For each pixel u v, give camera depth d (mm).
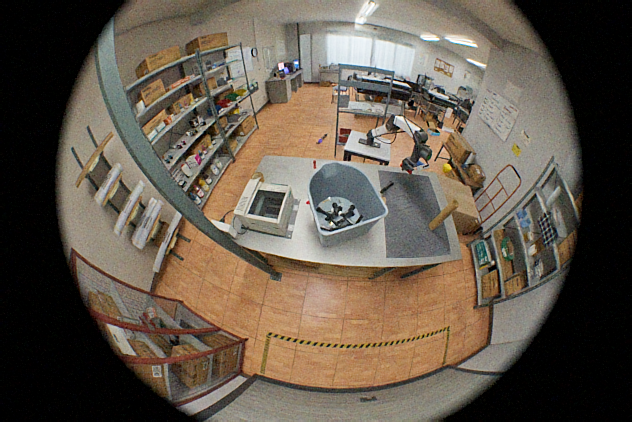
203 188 1846
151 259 1032
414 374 476
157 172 255
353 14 2492
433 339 729
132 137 158
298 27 3910
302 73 5109
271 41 3385
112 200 549
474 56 2010
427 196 944
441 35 1959
